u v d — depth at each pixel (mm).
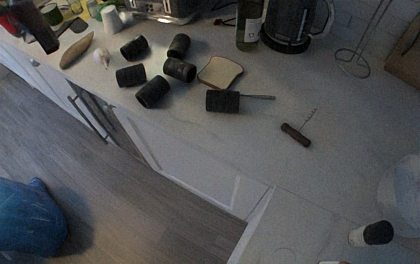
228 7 836
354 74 672
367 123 582
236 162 532
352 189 495
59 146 1560
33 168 1466
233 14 810
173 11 721
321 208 478
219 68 652
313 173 517
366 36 682
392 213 413
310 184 505
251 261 429
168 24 783
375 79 667
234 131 570
